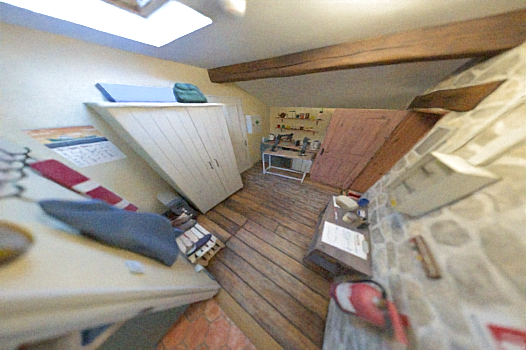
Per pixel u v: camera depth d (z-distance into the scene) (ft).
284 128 9.330
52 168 2.178
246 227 5.496
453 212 1.624
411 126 4.708
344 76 4.057
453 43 2.082
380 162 6.072
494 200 1.310
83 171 3.407
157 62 3.693
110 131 3.505
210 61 3.924
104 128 3.397
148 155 3.367
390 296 1.890
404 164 3.196
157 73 3.787
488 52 2.048
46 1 1.838
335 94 5.464
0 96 2.275
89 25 2.164
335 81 4.437
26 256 0.926
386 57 2.516
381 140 5.338
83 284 1.031
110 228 1.592
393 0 1.578
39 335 0.868
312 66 3.178
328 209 3.861
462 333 1.099
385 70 3.474
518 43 1.839
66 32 2.372
